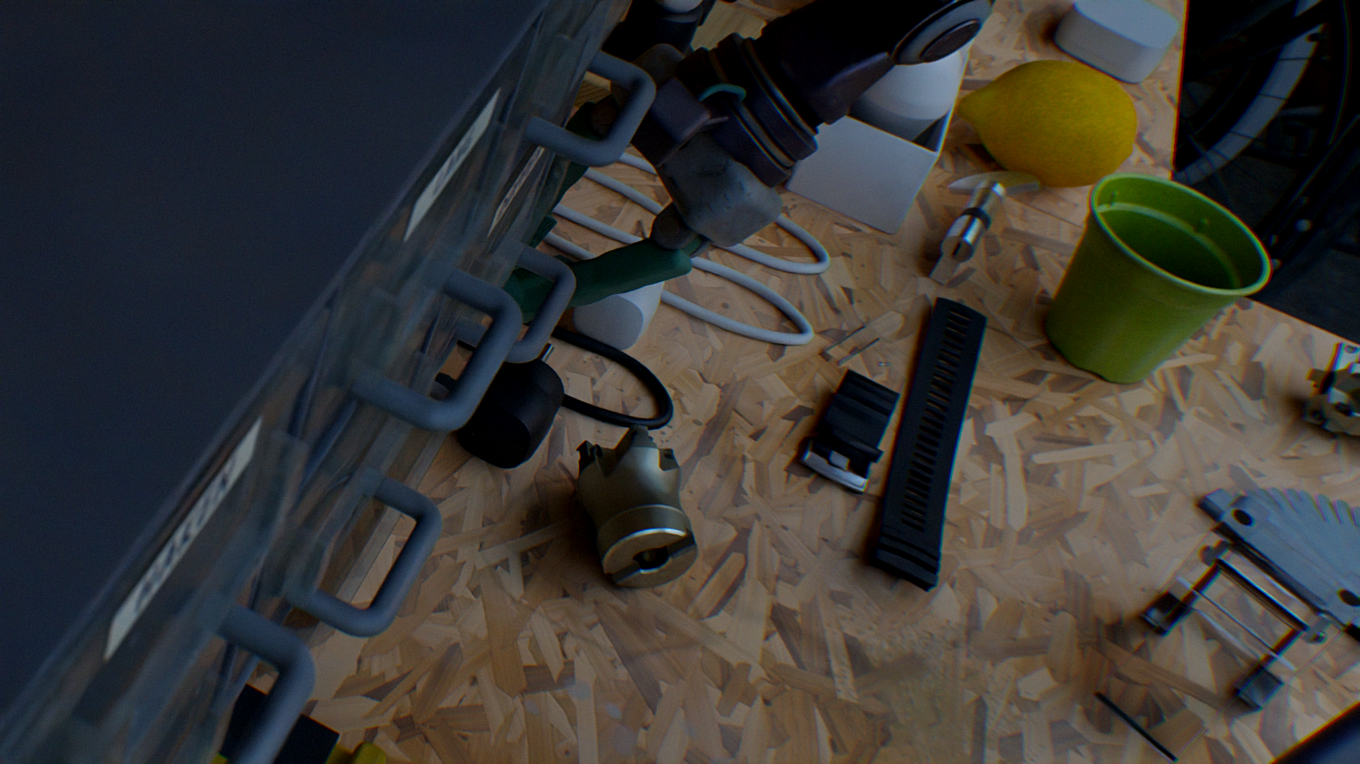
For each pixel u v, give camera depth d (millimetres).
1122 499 836
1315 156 2165
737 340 871
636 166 966
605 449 750
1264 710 750
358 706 661
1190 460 868
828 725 698
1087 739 718
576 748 666
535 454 782
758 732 688
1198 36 2267
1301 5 2329
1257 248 873
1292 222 1882
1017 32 1177
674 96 667
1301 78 3116
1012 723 717
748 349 867
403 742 653
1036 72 1003
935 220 986
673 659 708
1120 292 865
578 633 709
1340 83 2134
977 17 689
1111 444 866
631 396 824
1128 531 820
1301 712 753
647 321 831
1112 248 858
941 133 946
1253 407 911
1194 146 2479
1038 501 823
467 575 721
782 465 808
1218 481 860
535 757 659
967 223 930
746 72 709
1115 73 1149
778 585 750
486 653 692
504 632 702
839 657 726
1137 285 854
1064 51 1170
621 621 718
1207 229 899
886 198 955
